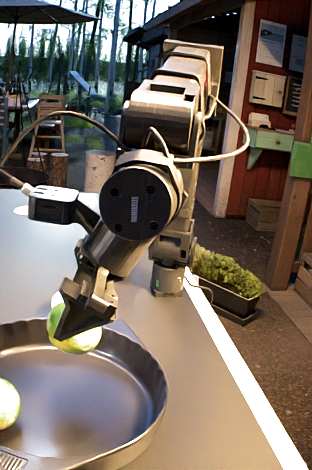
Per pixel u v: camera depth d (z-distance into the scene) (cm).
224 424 51.0
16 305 71.8
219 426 50.6
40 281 81.3
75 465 36.6
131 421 49.3
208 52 58.3
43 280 81.9
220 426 50.6
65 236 104.6
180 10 447.9
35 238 101.0
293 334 232.6
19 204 123.7
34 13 620.7
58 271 86.4
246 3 355.6
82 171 544.1
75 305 44.4
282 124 403.3
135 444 41.2
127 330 60.9
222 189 415.4
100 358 60.7
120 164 37.8
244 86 383.9
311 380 192.8
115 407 51.3
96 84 2468.6
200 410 53.2
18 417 46.7
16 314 69.1
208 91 55.9
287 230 268.4
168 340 68.3
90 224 45.6
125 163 37.6
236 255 336.3
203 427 50.2
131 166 36.7
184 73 47.3
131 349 58.7
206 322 75.5
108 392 53.9
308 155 248.5
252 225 410.7
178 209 41.0
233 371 62.6
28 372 55.1
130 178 36.1
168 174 39.5
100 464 39.1
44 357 58.8
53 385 53.5
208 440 48.1
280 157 414.9
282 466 44.7
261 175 417.8
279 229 275.1
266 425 51.6
